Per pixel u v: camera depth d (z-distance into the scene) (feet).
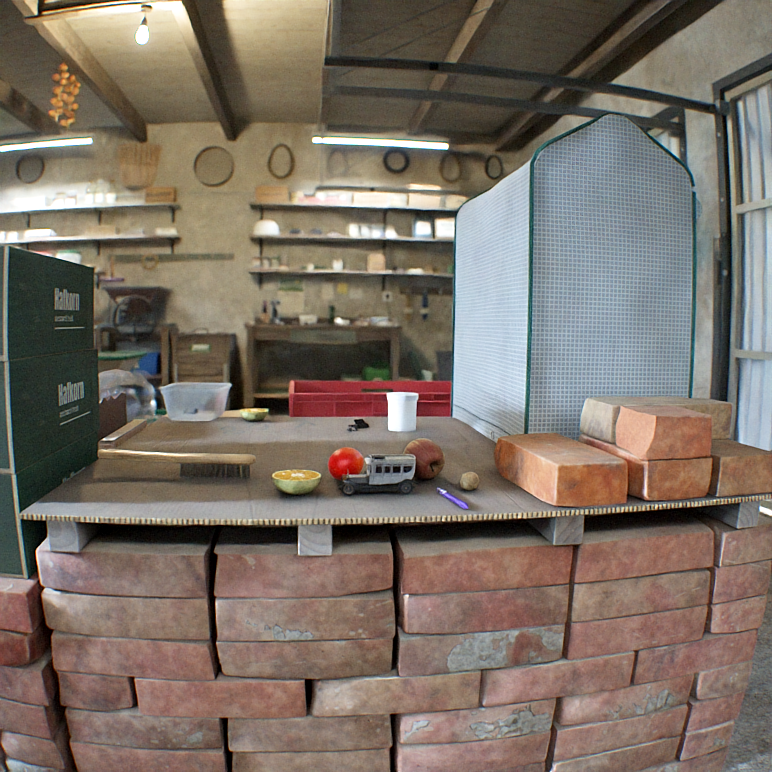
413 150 19.948
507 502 2.962
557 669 2.960
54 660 2.623
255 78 15.339
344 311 20.143
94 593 2.618
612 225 3.698
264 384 20.013
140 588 2.644
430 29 12.535
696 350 10.809
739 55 8.801
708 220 10.276
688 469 2.936
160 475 3.322
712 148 9.962
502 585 2.871
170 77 14.861
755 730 3.614
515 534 3.033
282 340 19.962
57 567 2.590
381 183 19.914
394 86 16.089
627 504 2.904
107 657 2.653
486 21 10.890
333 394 5.961
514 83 15.555
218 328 19.651
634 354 3.793
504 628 2.897
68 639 2.632
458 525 3.174
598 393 3.786
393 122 19.287
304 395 5.952
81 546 2.596
